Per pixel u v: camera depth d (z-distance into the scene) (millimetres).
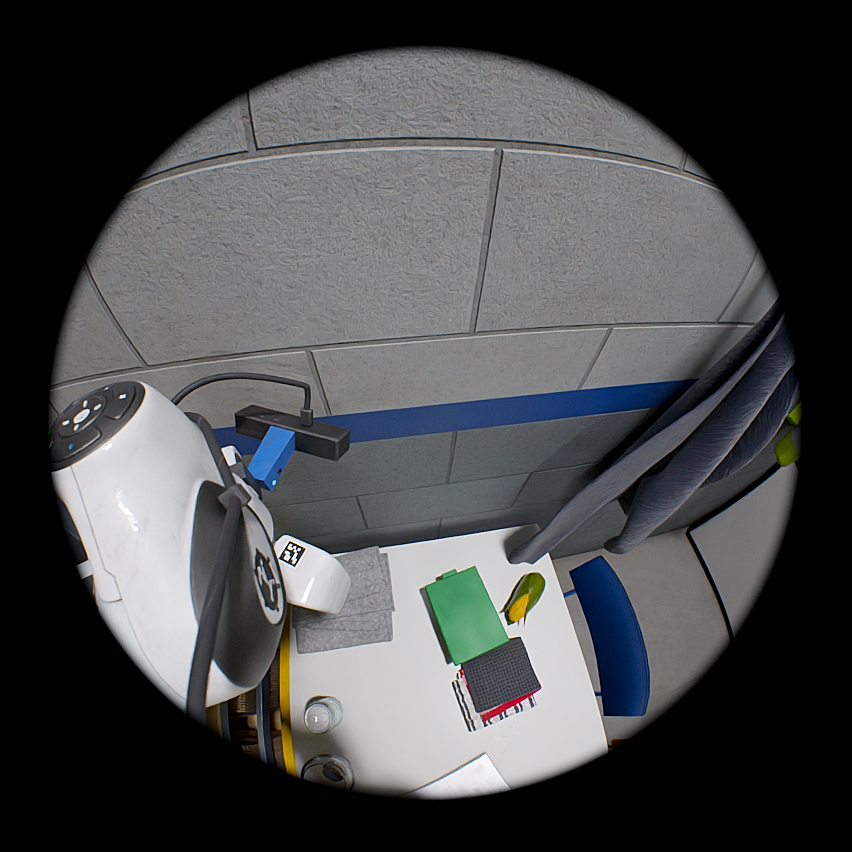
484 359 448
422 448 600
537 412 567
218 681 120
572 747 612
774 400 472
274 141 223
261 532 195
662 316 432
